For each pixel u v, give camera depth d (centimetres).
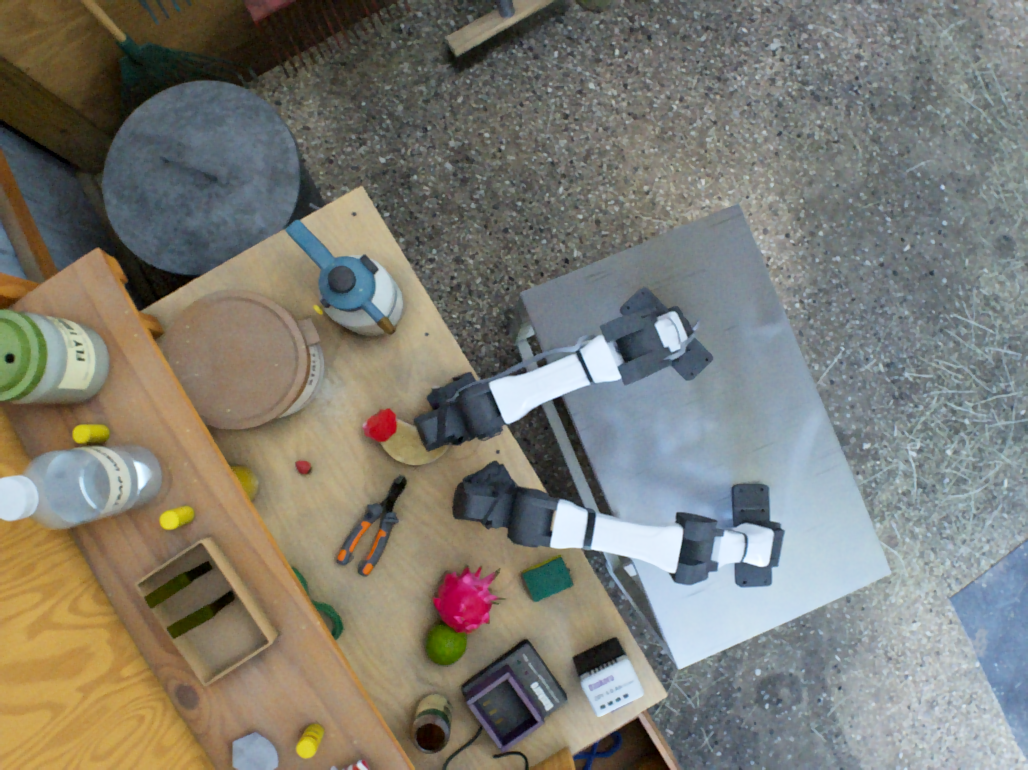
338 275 106.1
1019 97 230.3
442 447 130.3
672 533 100.8
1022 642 226.5
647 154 223.6
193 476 87.9
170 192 154.5
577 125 222.7
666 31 224.7
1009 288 228.5
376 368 132.8
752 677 222.0
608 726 133.6
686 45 224.9
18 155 176.8
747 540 116.8
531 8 210.2
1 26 140.7
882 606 224.5
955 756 225.0
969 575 226.3
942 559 225.9
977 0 230.4
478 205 220.9
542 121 222.3
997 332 228.0
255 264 132.1
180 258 157.7
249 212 157.2
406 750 131.8
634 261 140.0
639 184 223.3
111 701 76.3
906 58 228.5
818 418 141.2
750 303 141.0
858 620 224.0
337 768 88.0
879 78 227.9
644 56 224.2
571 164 222.4
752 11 226.3
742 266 141.0
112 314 87.8
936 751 224.7
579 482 206.8
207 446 88.0
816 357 224.9
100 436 85.0
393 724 131.8
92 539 87.1
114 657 81.6
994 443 227.3
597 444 139.0
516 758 132.7
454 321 219.8
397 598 132.2
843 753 223.1
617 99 223.4
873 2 228.4
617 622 134.1
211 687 87.5
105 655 80.2
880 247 226.6
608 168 222.9
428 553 132.6
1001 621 226.2
